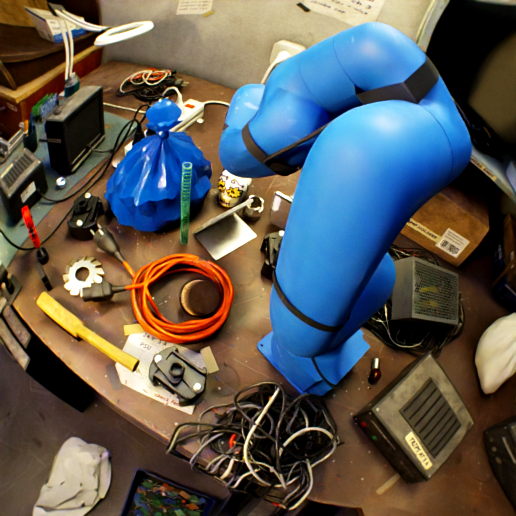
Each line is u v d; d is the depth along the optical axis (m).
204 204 0.753
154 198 0.603
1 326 0.609
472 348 0.670
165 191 0.602
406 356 0.634
